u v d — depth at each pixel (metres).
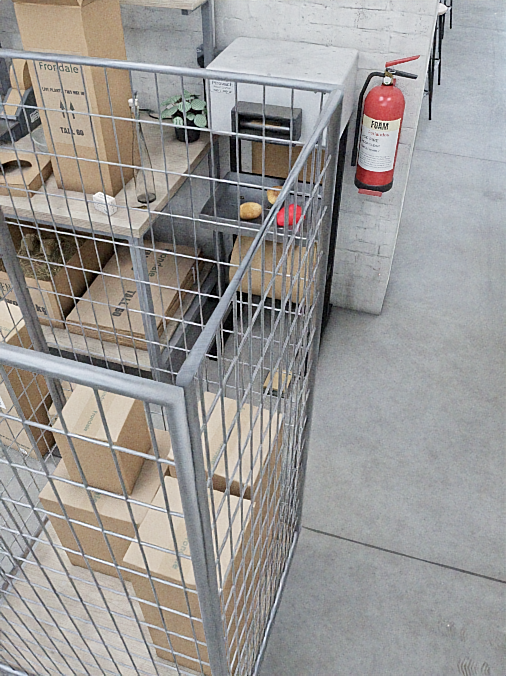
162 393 0.499
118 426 1.431
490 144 4.241
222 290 2.998
